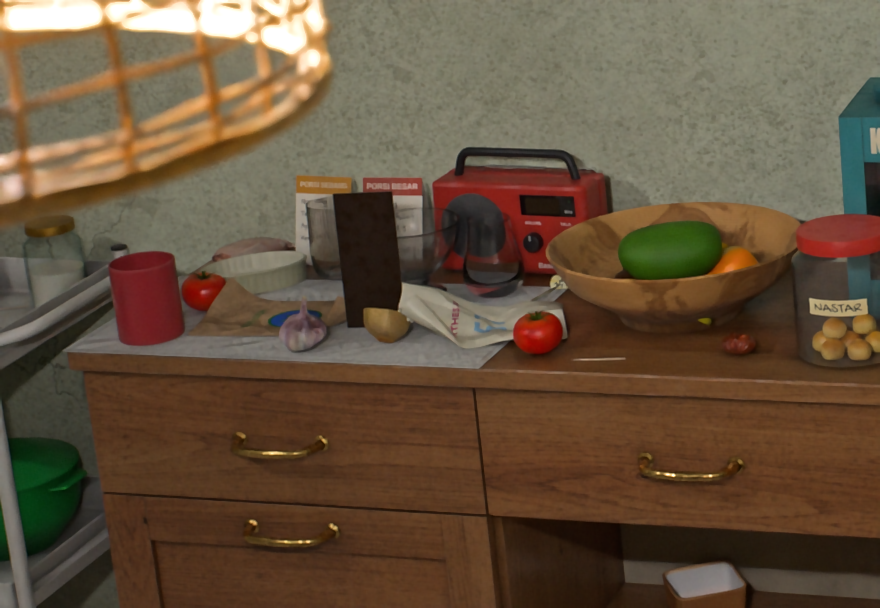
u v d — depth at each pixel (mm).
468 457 2955
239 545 3088
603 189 3212
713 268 3002
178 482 3085
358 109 3355
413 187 3284
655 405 2862
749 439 2840
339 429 2994
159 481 3093
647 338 2961
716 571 3343
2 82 3503
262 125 887
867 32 3117
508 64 3271
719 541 3352
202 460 3065
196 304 3146
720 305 2920
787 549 3326
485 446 2943
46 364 3627
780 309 3030
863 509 2826
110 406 3080
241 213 3456
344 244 3034
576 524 3229
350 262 3040
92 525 3442
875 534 2831
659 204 3270
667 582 3287
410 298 2990
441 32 3285
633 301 2899
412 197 3285
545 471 2930
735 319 3006
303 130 3389
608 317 3045
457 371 2909
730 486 2866
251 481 3054
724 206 3151
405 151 3354
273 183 3427
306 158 3400
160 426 3068
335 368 2956
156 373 3032
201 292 3139
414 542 3013
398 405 2961
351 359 2956
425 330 3040
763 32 3156
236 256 3285
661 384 2838
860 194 2927
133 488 3107
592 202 3180
